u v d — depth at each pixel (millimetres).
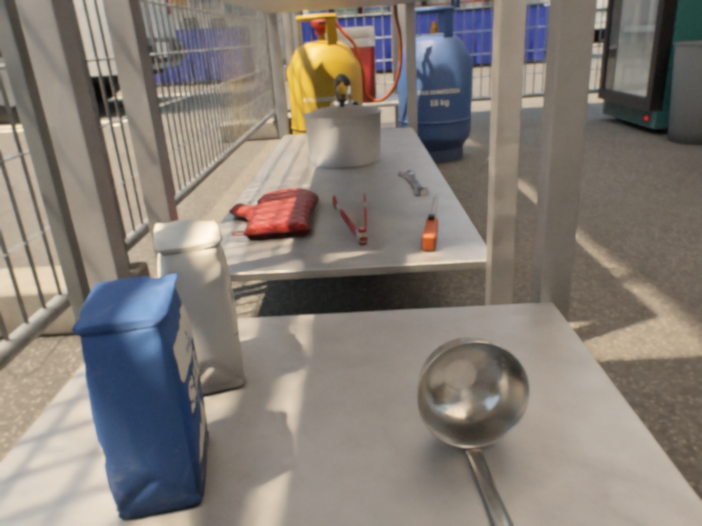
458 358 457
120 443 366
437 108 2300
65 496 418
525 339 586
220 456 447
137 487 381
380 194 1313
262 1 1484
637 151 2387
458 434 445
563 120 586
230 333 509
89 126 605
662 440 750
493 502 380
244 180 2330
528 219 1638
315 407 498
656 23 2537
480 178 2123
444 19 2237
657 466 410
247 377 550
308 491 407
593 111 3525
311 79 2265
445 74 2253
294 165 1679
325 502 396
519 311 644
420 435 456
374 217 1149
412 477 413
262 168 1666
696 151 2316
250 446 456
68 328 1121
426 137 2352
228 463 439
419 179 1425
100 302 371
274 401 510
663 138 2606
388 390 516
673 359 925
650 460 416
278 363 570
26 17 552
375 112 1592
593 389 499
